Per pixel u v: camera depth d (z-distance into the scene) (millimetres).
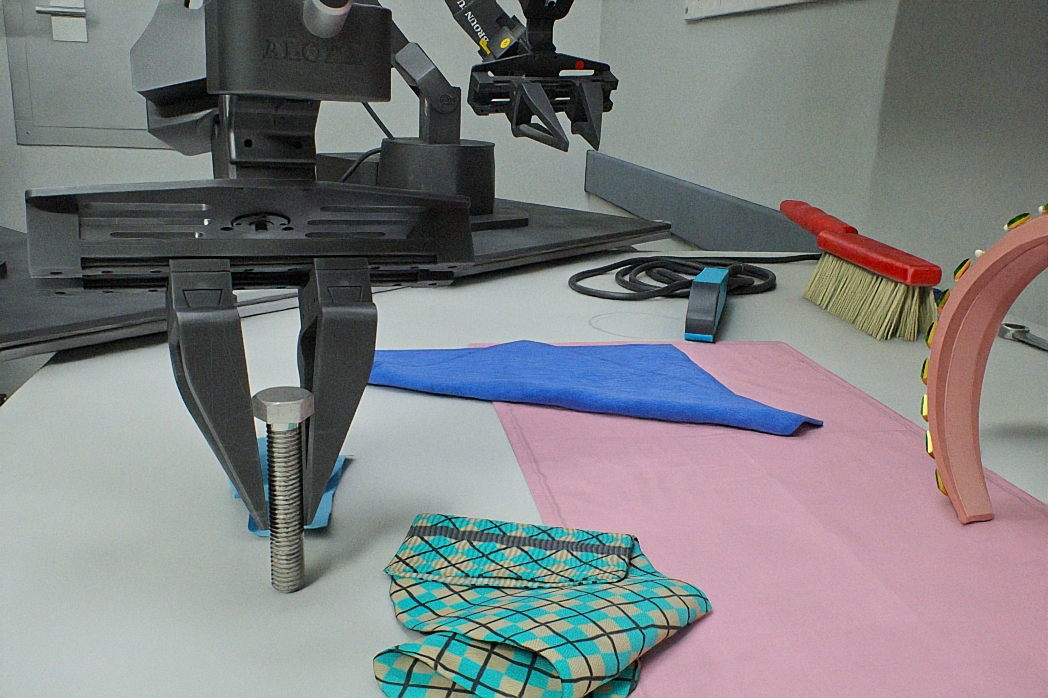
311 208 339
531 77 924
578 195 2348
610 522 398
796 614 335
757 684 295
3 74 2040
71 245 303
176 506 396
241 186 310
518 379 567
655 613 305
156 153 2142
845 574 364
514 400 534
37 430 469
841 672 303
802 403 563
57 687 279
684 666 302
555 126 875
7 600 322
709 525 400
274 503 325
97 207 314
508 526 375
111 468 430
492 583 337
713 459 471
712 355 654
